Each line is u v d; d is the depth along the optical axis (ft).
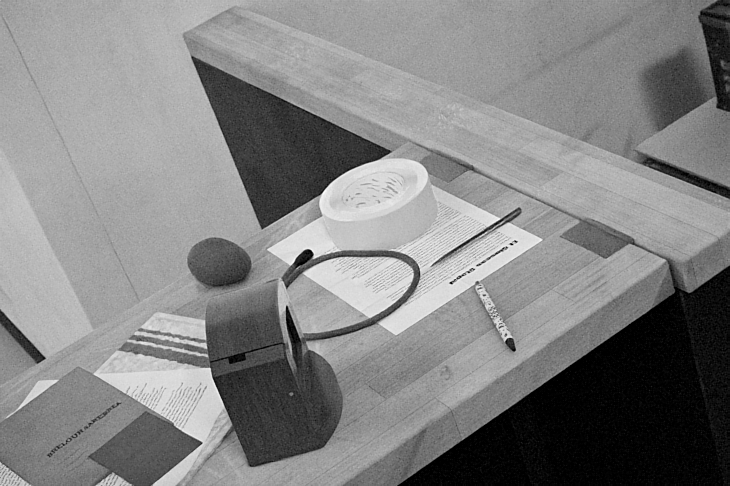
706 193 5.285
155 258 8.612
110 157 8.246
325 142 7.227
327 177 7.468
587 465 6.612
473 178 5.882
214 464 4.824
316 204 6.095
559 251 5.258
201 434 4.961
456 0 9.168
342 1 8.727
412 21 9.042
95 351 5.647
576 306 4.950
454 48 9.279
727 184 8.427
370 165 5.895
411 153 6.217
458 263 5.391
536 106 9.796
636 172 5.547
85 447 5.080
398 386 4.877
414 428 4.666
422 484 6.656
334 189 5.820
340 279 5.545
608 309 4.934
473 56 9.380
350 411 4.842
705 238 5.054
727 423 5.473
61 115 8.008
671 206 5.283
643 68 10.204
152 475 4.848
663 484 6.043
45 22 7.789
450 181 5.917
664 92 10.386
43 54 7.840
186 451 4.903
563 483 6.974
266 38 7.786
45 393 5.469
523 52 9.588
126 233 8.456
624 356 5.721
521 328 4.940
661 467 5.973
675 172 8.854
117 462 4.948
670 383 5.518
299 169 7.764
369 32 8.900
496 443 6.825
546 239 5.349
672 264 5.041
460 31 9.261
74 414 5.274
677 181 5.409
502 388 4.787
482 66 9.445
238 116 8.151
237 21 8.123
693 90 10.534
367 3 8.825
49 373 5.614
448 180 5.921
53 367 5.642
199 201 8.646
